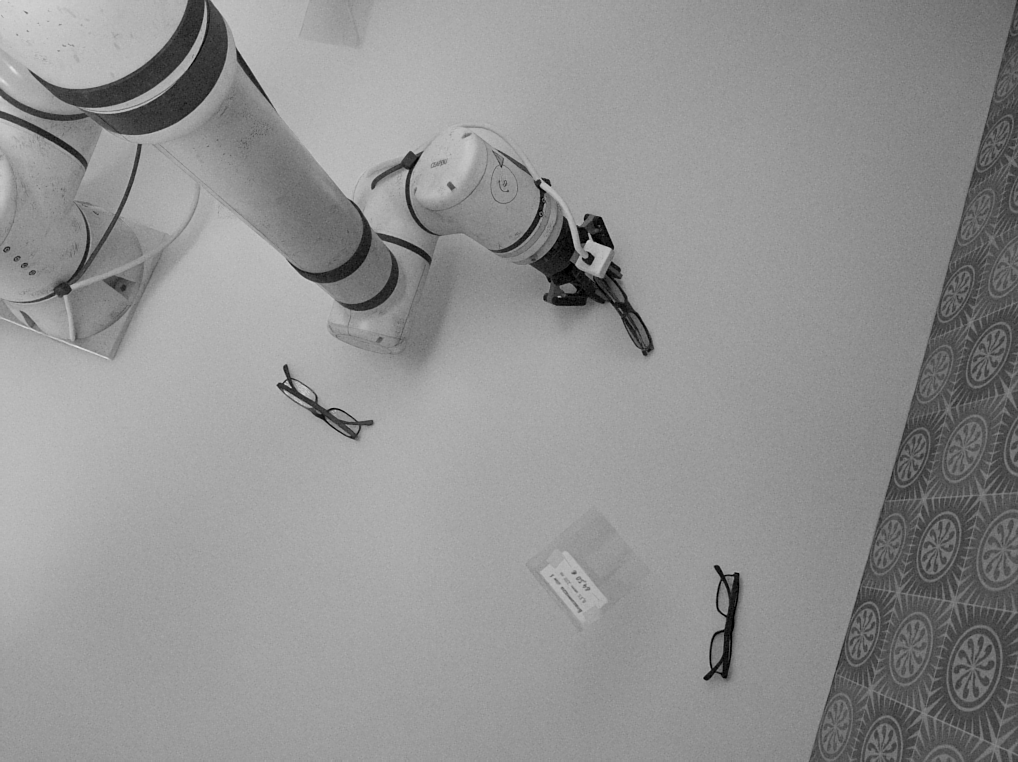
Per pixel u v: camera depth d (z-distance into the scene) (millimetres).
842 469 1061
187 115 495
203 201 1136
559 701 1012
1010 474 796
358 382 1087
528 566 948
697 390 1082
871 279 1108
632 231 1123
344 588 1038
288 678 1019
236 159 571
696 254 1116
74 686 1018
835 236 1120
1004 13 1183
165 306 1108
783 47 1173
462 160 828
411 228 926
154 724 1009
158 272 1117
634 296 1106
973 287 1016
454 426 1076
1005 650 708
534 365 1090
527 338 1097
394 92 1164
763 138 1147
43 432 1078
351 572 1042
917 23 1180
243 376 1090
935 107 1155
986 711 703
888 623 929
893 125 1150
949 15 1182
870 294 1105
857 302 1103
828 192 1132
